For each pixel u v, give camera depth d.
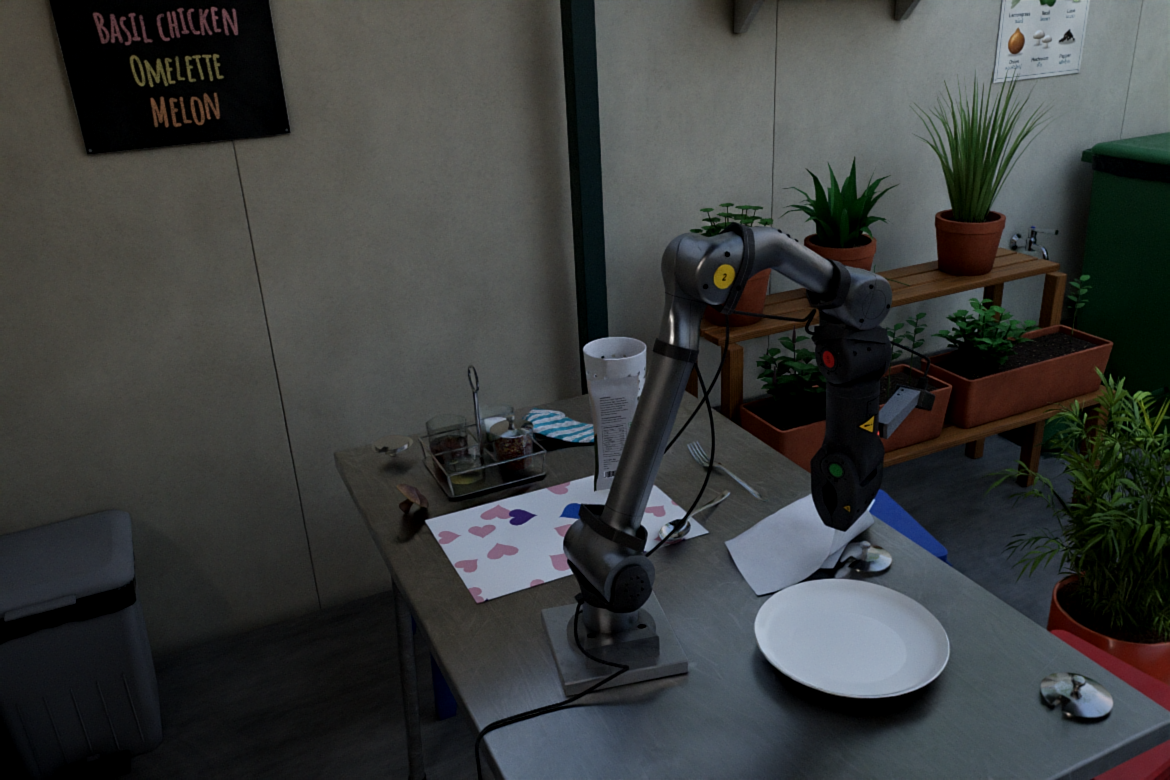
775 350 2.292
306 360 2.286
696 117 2.511
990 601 1.214
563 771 0.988
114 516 2.097
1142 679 1.492
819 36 2.587
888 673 1.092
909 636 1.145
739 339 2.321
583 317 2.439
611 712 1.064
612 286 2.573
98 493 2.184
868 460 1.222
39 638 1.877
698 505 1.465
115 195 1.997
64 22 1.850
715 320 2.372
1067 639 1.586
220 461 2.279
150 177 2.014
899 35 2.696
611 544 1.083
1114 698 1.047
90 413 2.119
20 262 1.965
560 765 0.996
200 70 1.976
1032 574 2.521
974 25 2.796
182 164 2.031
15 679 1.887
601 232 2.359
